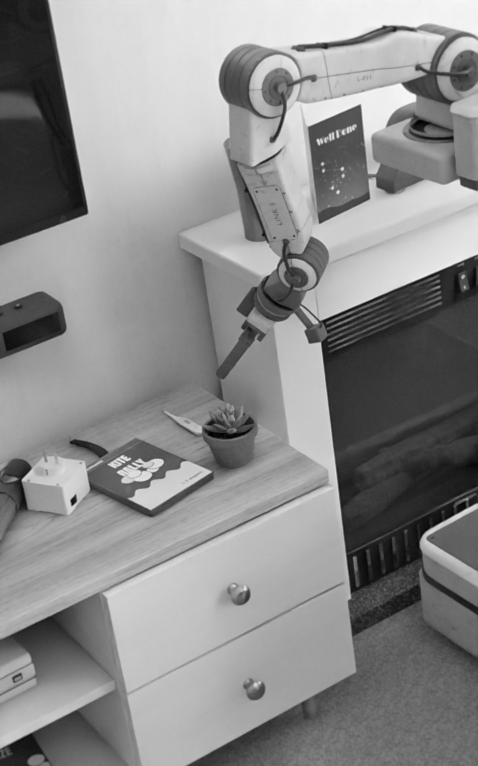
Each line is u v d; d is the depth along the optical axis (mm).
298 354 2646
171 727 2444
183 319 2778
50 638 2498
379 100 2853
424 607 2798
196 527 2365
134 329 2728
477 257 2816
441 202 2670
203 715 2474
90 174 2576
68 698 2361
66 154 2453
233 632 2448
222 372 2461
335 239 2591
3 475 2491
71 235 2595
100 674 2402
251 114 2148
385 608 2903
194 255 2745
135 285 2698
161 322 2755
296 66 2155
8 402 2638
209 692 2464
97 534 2385
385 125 2881
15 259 2553
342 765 2591
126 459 2541
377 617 2899
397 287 2718
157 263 2708
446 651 2811
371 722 2673
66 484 2427
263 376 2692
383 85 2254
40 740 2567
